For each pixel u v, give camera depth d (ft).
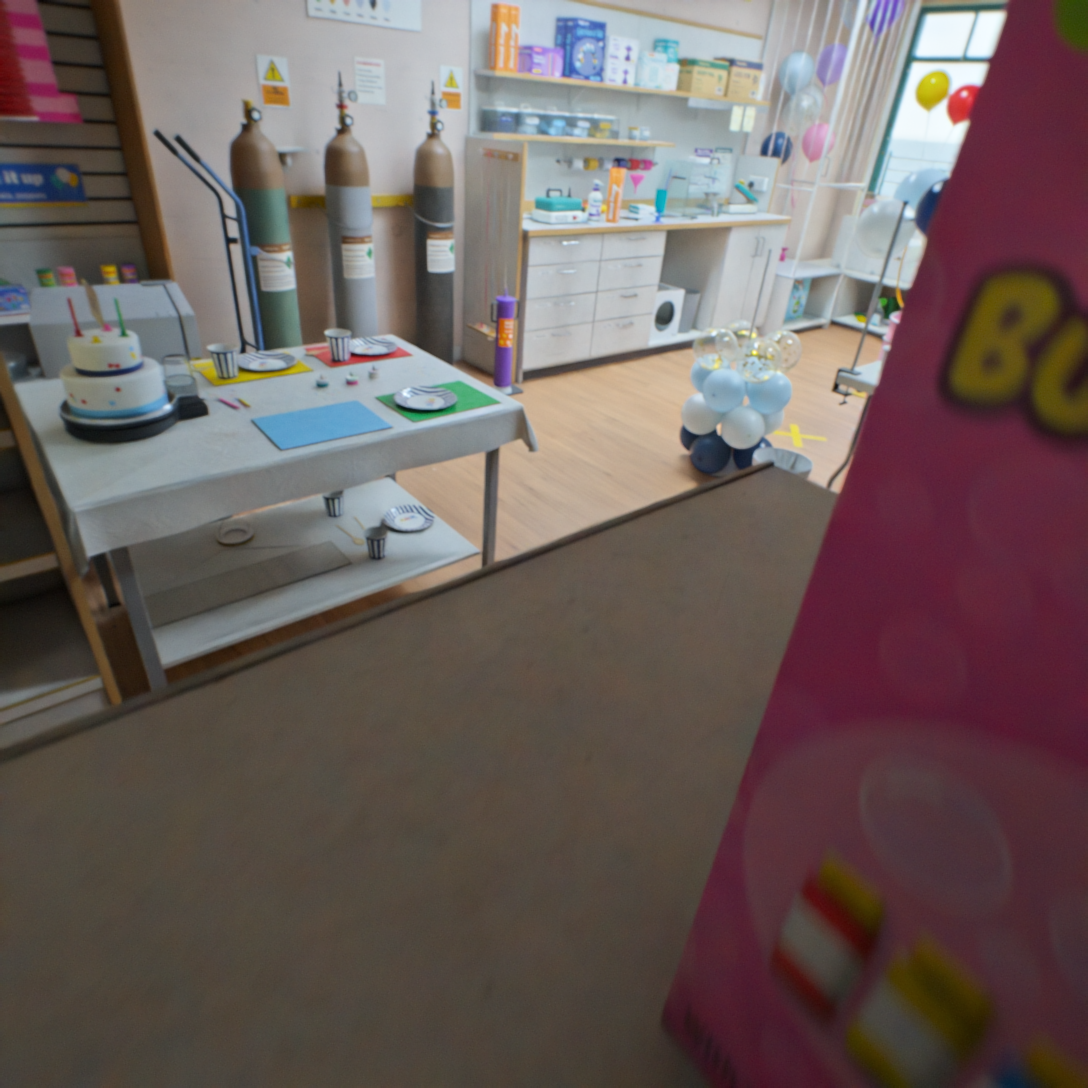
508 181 12.705
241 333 11.674
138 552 7.207
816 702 0.252
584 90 13.964
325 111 11.592
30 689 4.984
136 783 0.524
